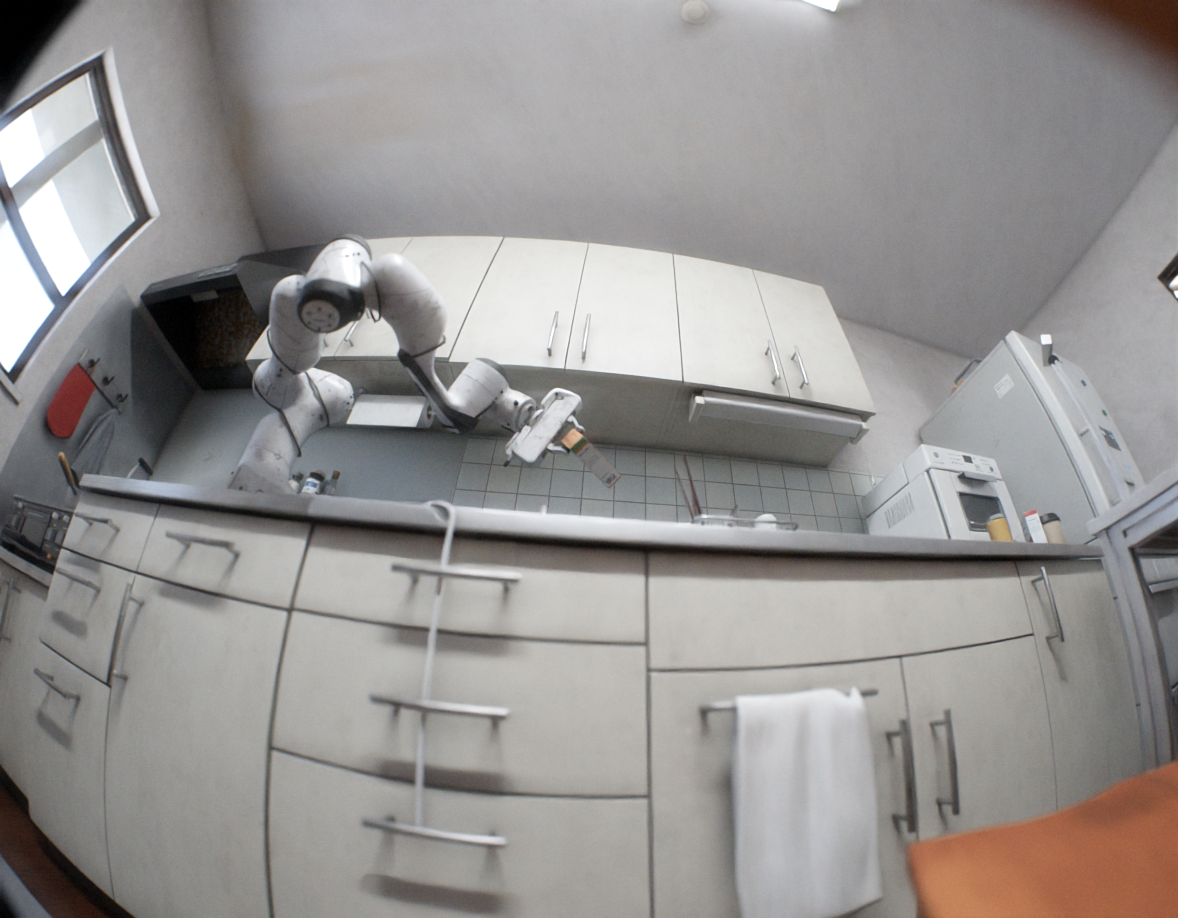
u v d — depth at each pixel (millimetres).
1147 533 391
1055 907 100
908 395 1945
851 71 1026
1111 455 561
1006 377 1264
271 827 311
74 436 572
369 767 393
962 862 197
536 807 418
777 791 421
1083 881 109
